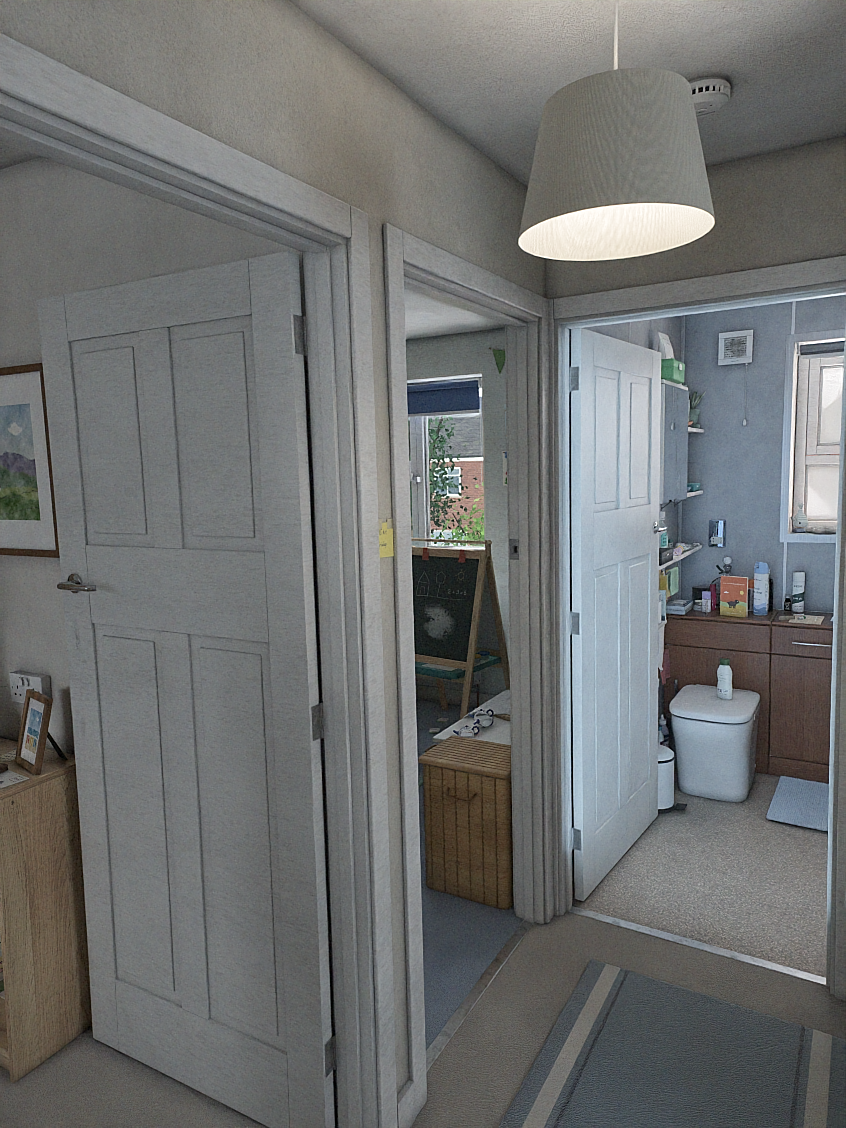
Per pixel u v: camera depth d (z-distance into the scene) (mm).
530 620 2544
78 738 2078
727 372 4056
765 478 4024
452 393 4920
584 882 2767
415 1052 1883
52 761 2181
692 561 4249
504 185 2176
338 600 1633
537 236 1334
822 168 2074
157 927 2008
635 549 3048
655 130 1106
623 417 2879
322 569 1660
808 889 2841
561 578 2579
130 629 1940
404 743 1788
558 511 2537
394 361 1693
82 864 2193
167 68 1161
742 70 1680
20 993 2055
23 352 2161
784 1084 1972
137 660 1934
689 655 3969
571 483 2614
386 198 1670
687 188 1116
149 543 1871
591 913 2704
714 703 3582
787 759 3797
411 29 1480
